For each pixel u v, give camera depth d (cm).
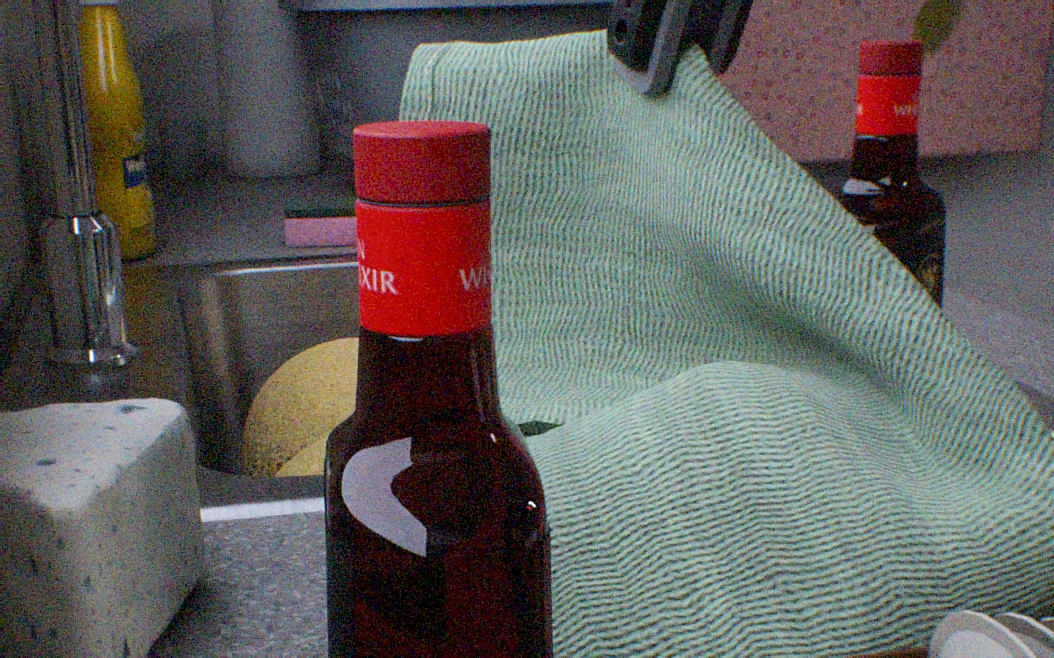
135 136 103.5
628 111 39.6
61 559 36.1
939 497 33.5
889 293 34.8
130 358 75.7
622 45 37.2
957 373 33.9
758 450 33.8
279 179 149.7
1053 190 191.8
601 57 39.5
